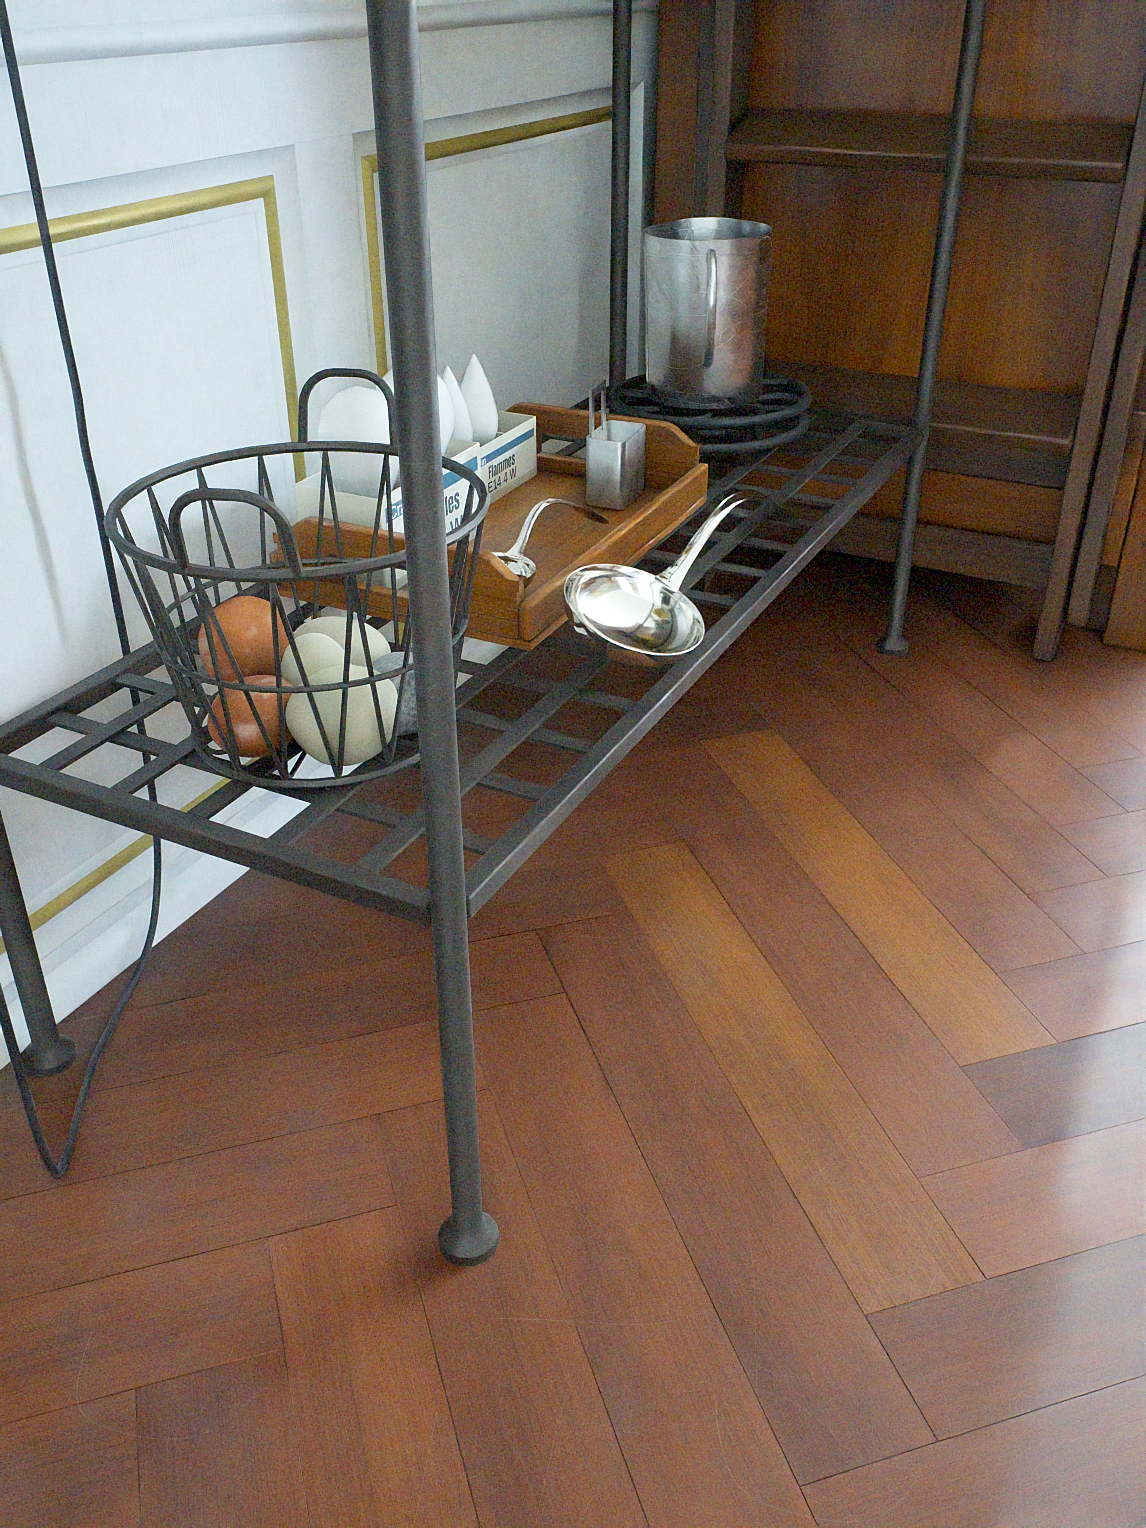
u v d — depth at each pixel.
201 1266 0.749
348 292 1.034
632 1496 0.637
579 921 1.013
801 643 1.418
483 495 0.727
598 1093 0.860
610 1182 0.798
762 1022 0.917
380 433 0.898
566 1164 0.810
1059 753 1.222
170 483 0.924
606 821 1.129
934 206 1.303
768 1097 0.857
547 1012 0.926
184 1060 0.888
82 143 0.784
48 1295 0.733
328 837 1.110
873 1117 0.842
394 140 0.466
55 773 0.746
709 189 1.320
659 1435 0.663
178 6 0.824
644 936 0.998
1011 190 1.267
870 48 1.267
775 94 1.324
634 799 1.158
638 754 1.223
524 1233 0.767
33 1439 0.663
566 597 0.848
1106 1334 0.711
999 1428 0.666
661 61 1.349
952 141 1.155
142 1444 0.660
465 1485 0.642
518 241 1.255
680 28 1.326
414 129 0.466
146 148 0.827
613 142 1.291
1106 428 1.268
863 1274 0.743
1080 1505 0.633
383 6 0.445
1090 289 1.274
